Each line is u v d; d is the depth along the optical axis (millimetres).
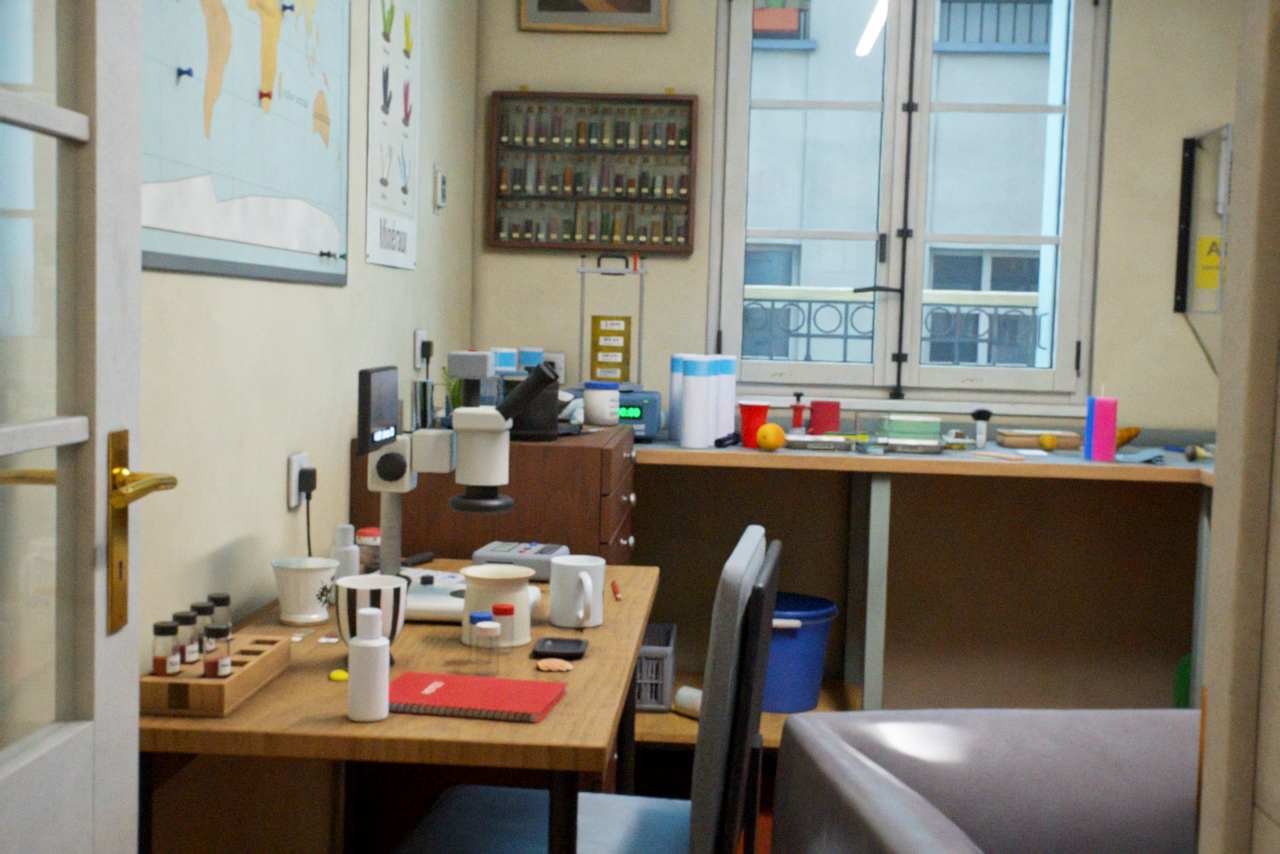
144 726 1675
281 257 2383
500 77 4136
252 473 2299
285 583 2207
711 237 4175
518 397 2263
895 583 4164
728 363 3752
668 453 3517
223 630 1734
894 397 4171
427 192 3529
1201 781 652
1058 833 1764
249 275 2231
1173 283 4062
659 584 4205
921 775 1788
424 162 3484
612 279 4155
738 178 4138
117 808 1535
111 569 1489
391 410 2198
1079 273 4098
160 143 1872
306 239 2518
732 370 3761
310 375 2598
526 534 2875
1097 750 1840
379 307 3087
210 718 1709
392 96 3126
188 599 2044
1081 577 4131
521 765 1650
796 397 3942
